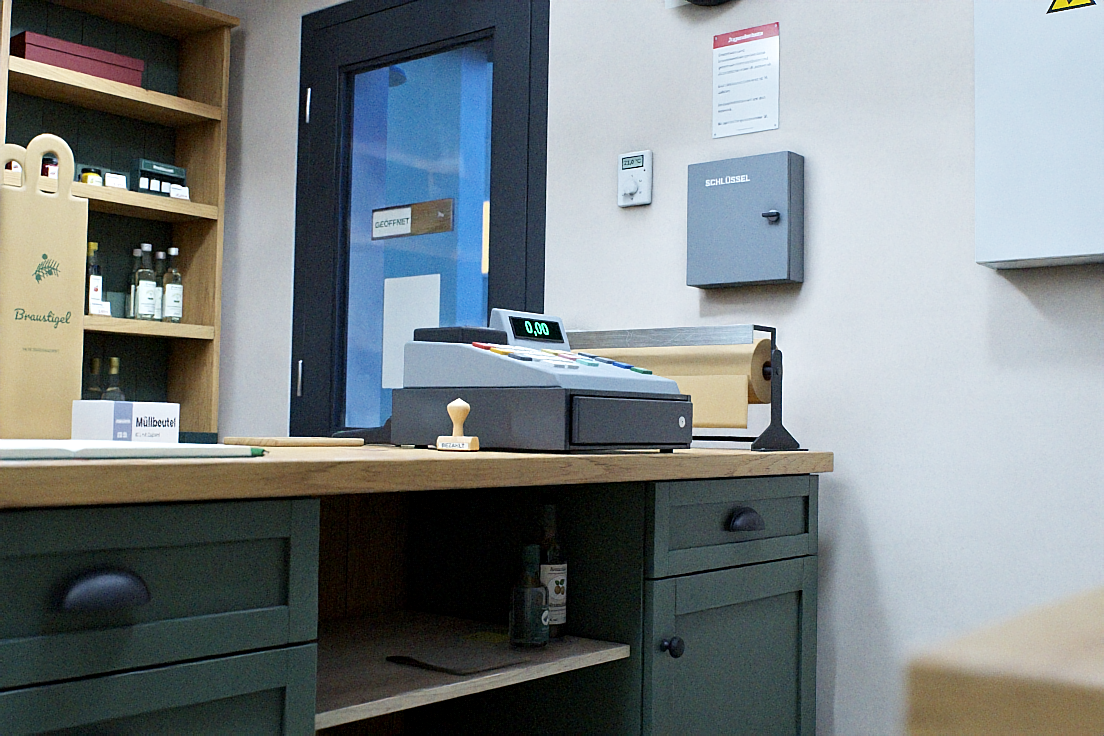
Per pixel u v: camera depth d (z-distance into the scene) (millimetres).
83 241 1632
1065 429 2112
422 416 1890
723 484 2026
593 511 1938
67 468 1098
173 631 1205
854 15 2405
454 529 2131
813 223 2443
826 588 2388
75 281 1623
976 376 2217
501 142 2996
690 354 2316
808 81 2464
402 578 2193
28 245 1571
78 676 1158
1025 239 2066
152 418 1639
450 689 1568
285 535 1316
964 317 2237
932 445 2265
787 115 2492
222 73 3613
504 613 2048
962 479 2225
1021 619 403
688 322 2623
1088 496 2082
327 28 3445
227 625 1255
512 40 2989
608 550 1916
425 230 3169
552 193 2884
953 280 2253
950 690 332
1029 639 364
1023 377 2163
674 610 1906
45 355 1588
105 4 3449
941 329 2264
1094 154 1999
